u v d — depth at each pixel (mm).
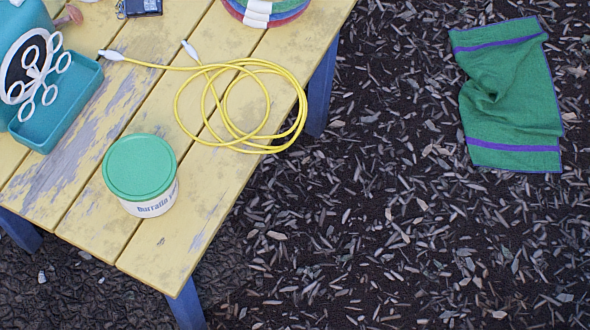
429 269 1594
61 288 1563
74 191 1086
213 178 1098
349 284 1578
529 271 1597
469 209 1649
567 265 1604
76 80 1152
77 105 1112
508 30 1828
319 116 1613
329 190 1660
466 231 1629
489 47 1788
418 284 1581
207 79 1157
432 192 1663
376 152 1698
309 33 1198
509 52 1760
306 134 1712
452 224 1635
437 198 1657
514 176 1682
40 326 1531
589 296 1579
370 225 1630
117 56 1162
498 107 1737
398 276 1587
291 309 1555
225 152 1115
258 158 1113
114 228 1066
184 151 1116
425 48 1807
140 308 1550
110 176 1005
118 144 1023
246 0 1157
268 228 1623
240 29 1198
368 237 1619
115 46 1182
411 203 1652
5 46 1011
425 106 1746
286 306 1558
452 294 1574
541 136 1718
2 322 1533
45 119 1125
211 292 1566
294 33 1197
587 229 1636
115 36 1198
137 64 1170
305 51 1185
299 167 1680
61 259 1587
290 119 1726
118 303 1553
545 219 1643
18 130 1114
